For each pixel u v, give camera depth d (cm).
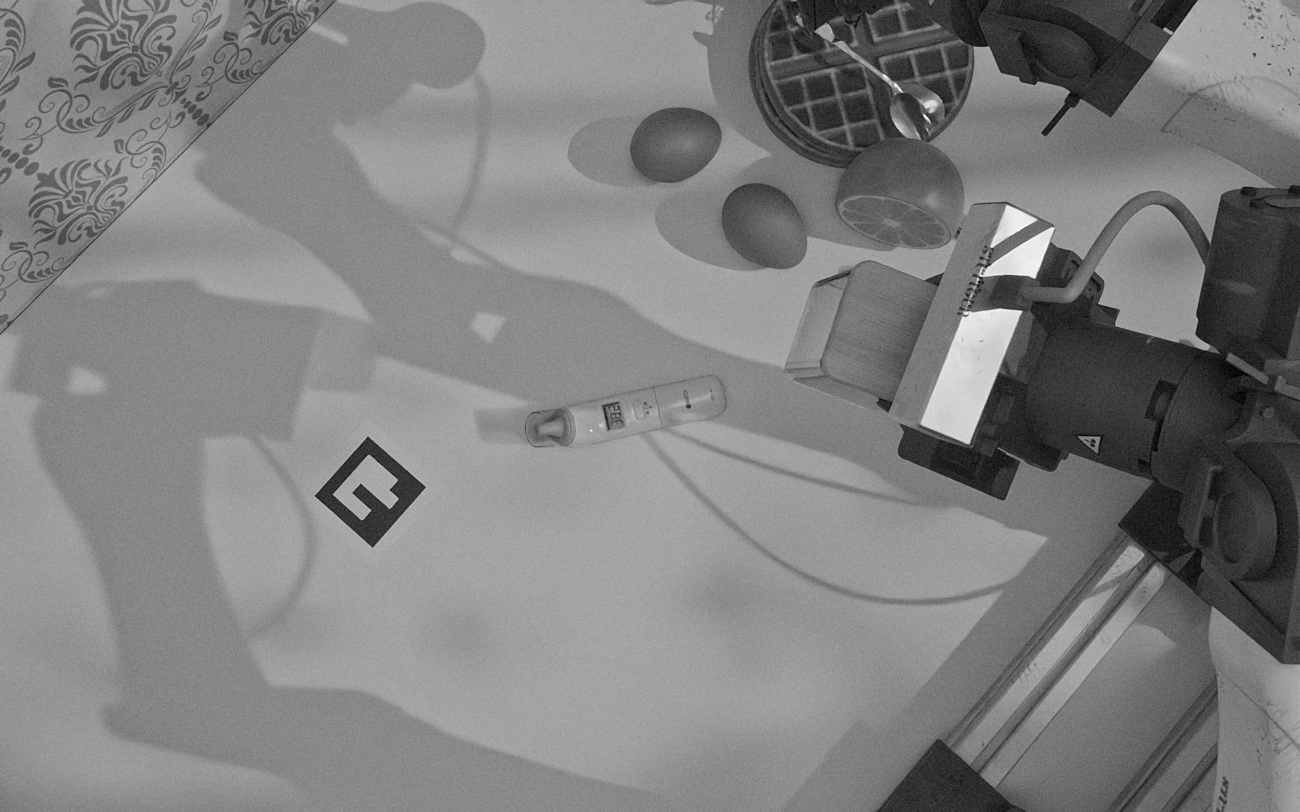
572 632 94.6
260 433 97.0
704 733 93.4
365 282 98.9
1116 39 51.6
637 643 94.5
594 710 93.7
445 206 99.9
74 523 95.9
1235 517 39.9
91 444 96.9
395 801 92.7
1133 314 98.5
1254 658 39.6
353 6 102.6
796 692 93.9
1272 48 51.1
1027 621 94.7
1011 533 95.8
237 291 98.8
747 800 92.7
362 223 99.6
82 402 97.4
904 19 98.4
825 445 96.9
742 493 96.3
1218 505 40.9
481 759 93.2
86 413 97.2
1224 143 54.3
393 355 98.0
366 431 97.0
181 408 97.3
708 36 102.1
